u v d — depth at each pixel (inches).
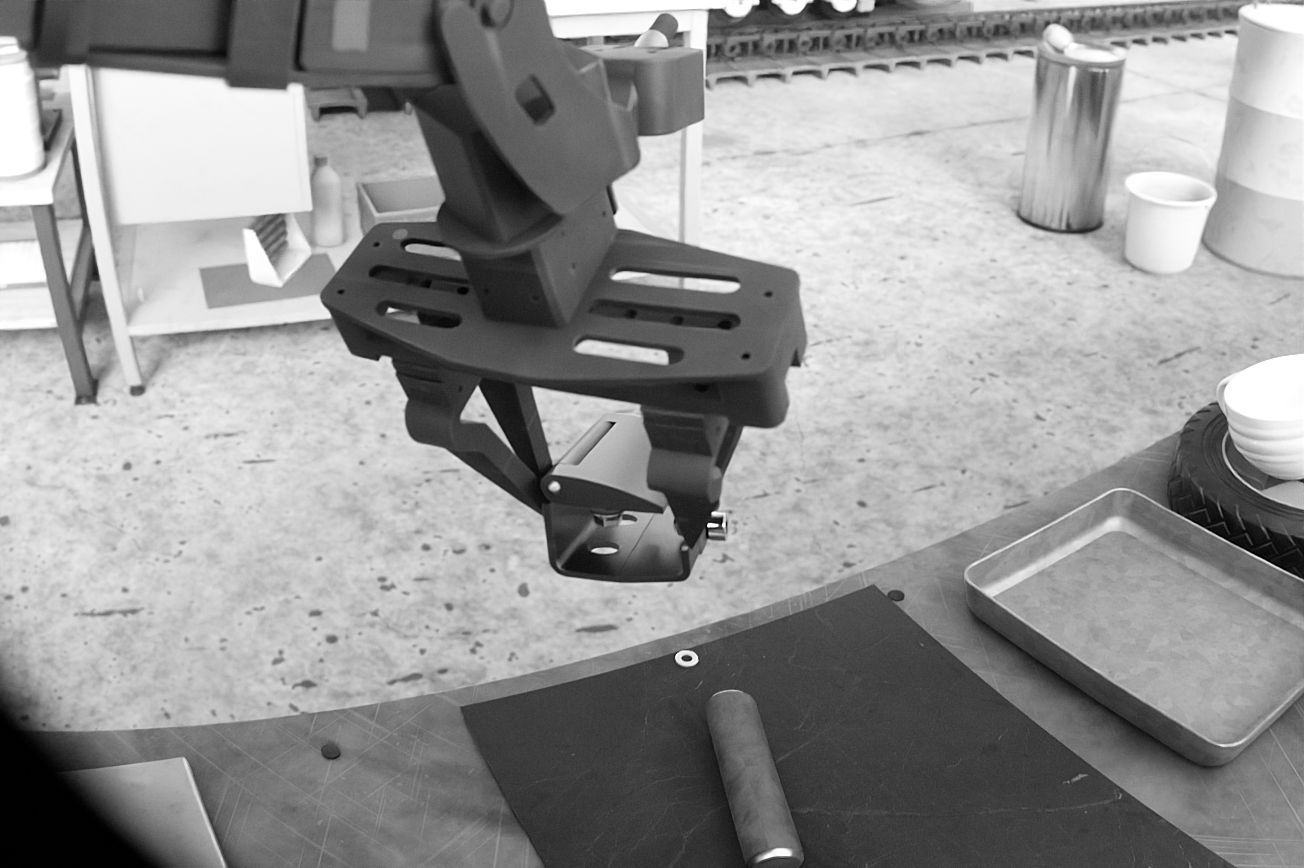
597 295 11.06
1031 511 24.88
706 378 9.96
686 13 94.98
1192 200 127.77
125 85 66.23
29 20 5.22
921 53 217.85
